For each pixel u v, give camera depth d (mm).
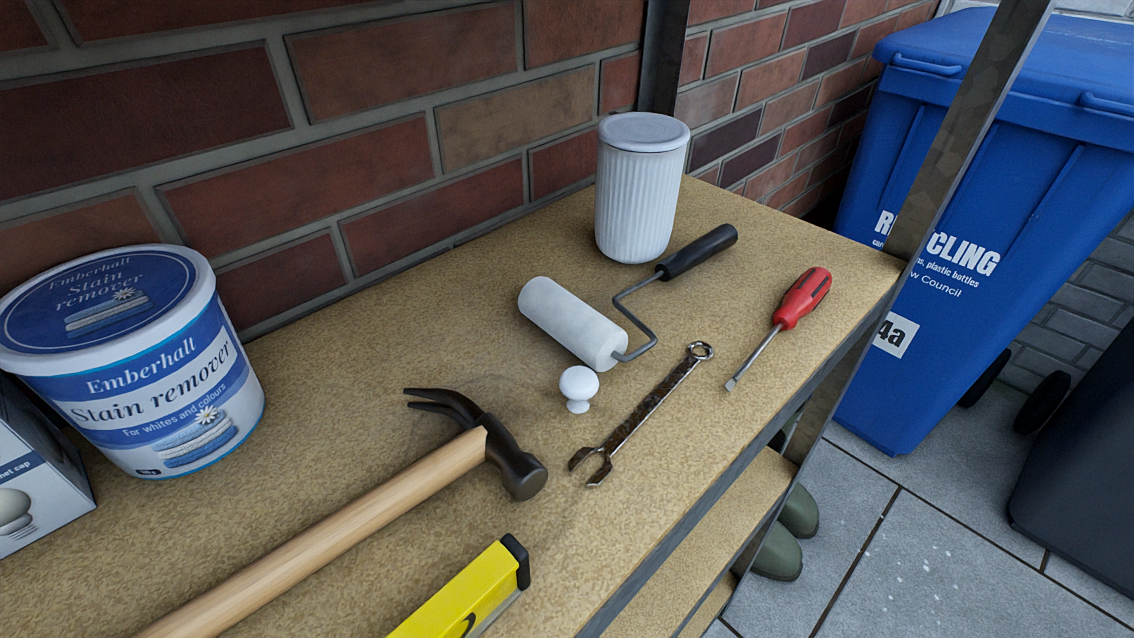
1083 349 1455
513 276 524
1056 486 1136
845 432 1484
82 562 306
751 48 808
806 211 1398
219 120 365
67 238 337
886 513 1300
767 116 961
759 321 475
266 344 446
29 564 305
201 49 342
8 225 316
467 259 546
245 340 456
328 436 375
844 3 963
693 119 790
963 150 475
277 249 437
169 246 344
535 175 608
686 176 698
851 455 1428
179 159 362
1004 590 1162
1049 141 867
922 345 1195
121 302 301
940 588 1164
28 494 300
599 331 405
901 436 1351
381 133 452
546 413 392
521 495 327
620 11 581
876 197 1119
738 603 1136
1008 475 1383
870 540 1247
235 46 353
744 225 603
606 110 641
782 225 604
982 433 1486
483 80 501
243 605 271
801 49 930
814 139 1194
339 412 391
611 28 584
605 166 478
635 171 461
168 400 310
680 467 358
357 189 462
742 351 445
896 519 1287
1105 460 1039
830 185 1431
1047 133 864
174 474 344
